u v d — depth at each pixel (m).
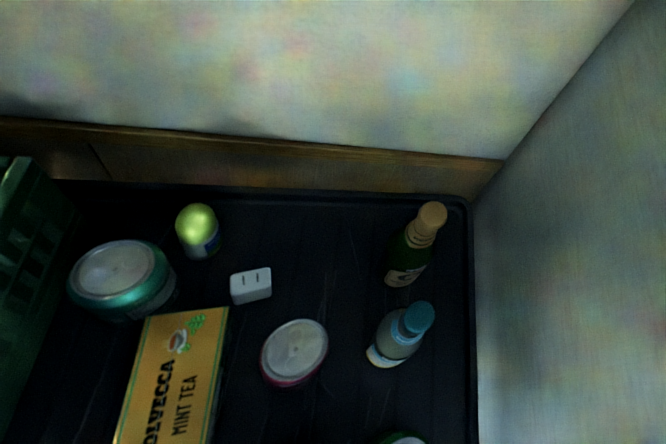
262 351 0.410
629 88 0.459
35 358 0.422
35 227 0.396
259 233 0.573
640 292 0.399
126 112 0.485
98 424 0.428
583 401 0.452
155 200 0.535
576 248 0.506
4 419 0.389
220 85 0.476
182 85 0.466
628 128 0.451
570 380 0.478
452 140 0.663
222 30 0.414
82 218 0.468
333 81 0.503
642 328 0.390
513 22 0.473
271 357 0.413
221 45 0.429
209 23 0.404
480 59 0.515
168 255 0.516
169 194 0.537
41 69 0.414
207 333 0.446
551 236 0.563
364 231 0.639
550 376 0.516
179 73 0.450
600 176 0.484
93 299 0.388
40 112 0.462
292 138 0.585
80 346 0.447
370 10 0.425
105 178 0.576
